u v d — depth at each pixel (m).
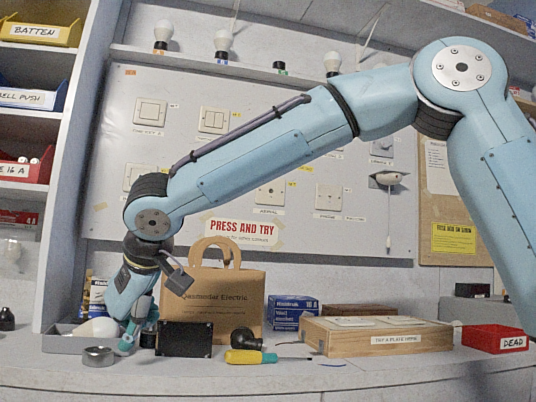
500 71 0.342
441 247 1.216
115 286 0.504
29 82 0.943
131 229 0.431
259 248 1.005
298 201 1.056
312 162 1.087
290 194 1.053
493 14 1.187
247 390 0.554
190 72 1.036
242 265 1.056
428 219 1.220
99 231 0.906
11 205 0.920
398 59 1.326
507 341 0.716
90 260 0.952
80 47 0.789
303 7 1.150
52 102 0.757
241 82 1.071
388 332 0.723
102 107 0.957
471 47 0.352
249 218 1.012
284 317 0.937
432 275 1.213
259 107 1.073
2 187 0.709
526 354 0.706
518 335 0.725
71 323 0.705
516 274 0.319
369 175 1.122
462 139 0.352
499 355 0.701
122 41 1.074
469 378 0.674
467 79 0.346
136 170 0.943
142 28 1.093
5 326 0.653
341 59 1.144
